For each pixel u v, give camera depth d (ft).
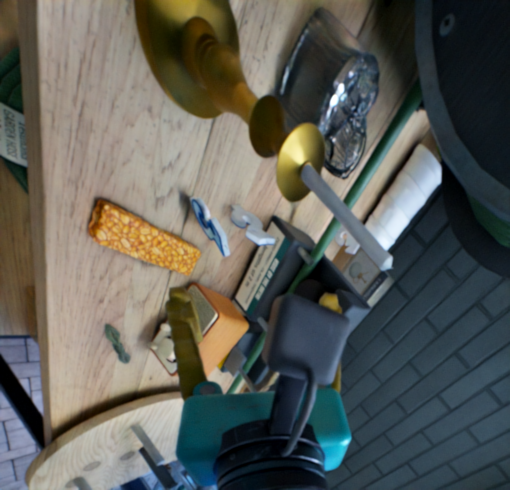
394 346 2.472
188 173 0.937
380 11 0.926
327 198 0.635
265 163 1.086
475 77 0.668
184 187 0.963
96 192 0.817
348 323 0.259
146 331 1.375
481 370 2.176
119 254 0.999
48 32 0.564
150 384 1.749
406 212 1.704
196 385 0.543
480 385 2.213
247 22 0.741
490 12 0.624
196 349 0.608
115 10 0.594
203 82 0.702
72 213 0.820
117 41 0.628
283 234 1.305
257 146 0.677
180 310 0.683
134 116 0.742
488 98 0.668
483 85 0.666
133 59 0.664
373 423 2.836
